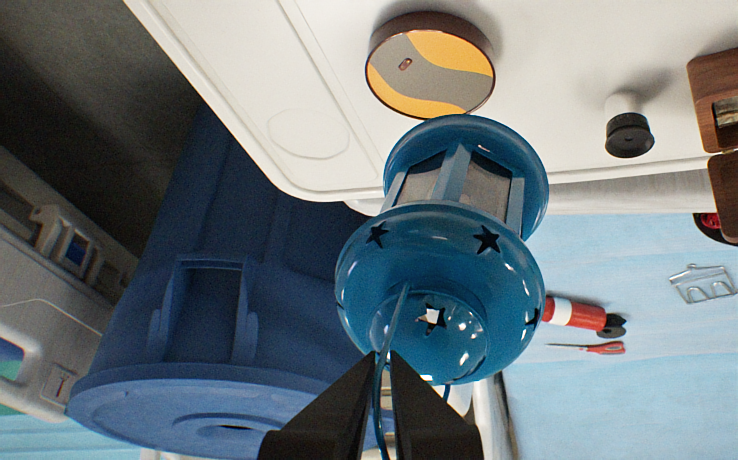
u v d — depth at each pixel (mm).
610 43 490
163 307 1322
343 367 1446
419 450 176
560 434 2086
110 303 1788
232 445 1621
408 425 196
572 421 2032
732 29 479
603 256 1335
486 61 476
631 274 1397
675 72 515
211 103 541
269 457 171
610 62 506
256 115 557
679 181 652
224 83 525
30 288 1524
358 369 230
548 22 473
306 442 175
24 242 1523
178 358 1303
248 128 574
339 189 651
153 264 1500
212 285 1414
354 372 228
